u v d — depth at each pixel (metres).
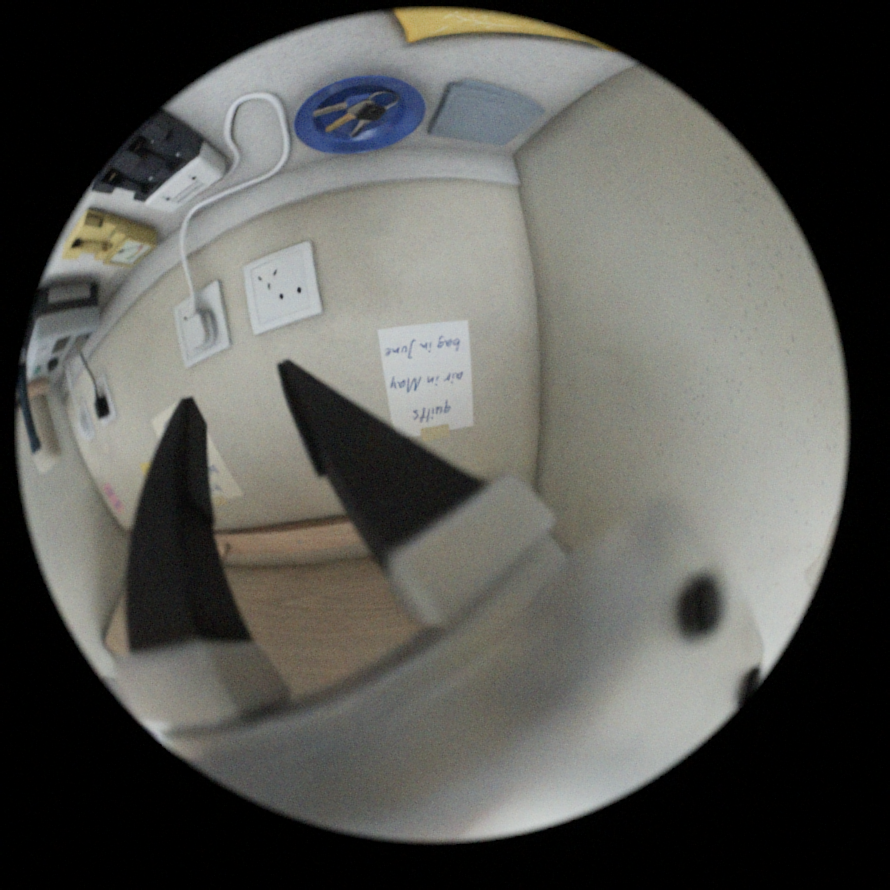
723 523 0.070
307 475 0.286
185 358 0.182
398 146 0.139
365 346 0.243
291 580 0.316
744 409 0.056
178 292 0.152
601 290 0.157
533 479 0.369
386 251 0.206
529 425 0.325
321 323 0.223
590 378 0.208
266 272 0.179
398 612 0.268
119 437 0.175
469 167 0.164
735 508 0.061
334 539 0.315
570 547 0.284
